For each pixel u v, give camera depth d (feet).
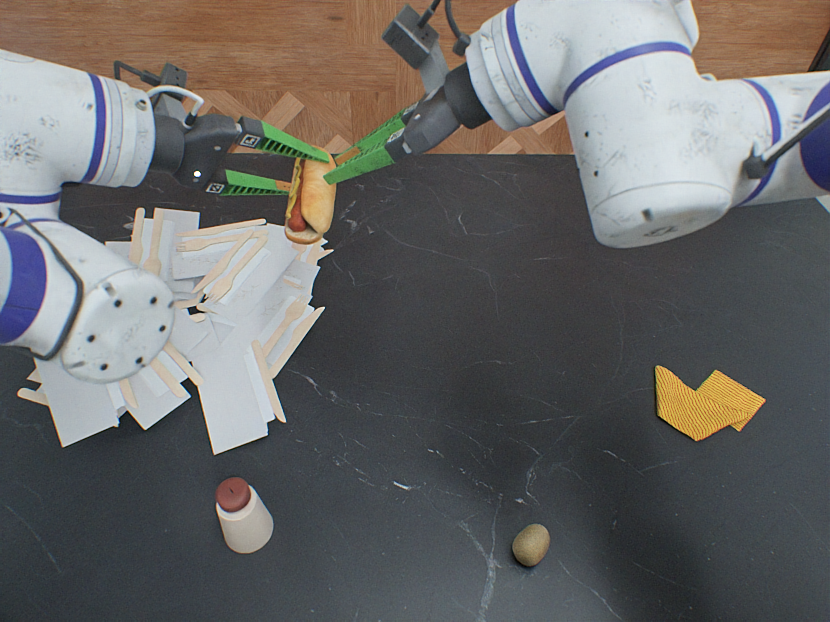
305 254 3.545
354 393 2.912
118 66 1.903
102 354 1.433
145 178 4.206
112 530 2.391
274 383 2.942
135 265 1.495
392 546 2.376
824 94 1.288
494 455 2.686
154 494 2.506
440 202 4.097
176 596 2.219
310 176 2.171
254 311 3.175
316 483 2.563
